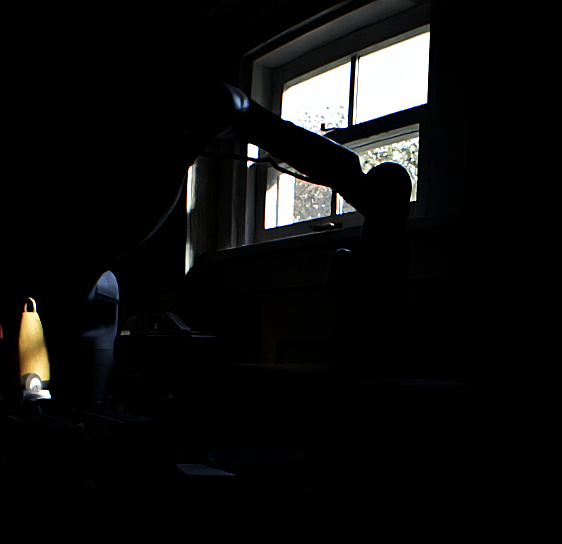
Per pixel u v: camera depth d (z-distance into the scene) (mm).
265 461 755
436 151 1037
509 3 851
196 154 890
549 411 977
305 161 896
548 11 845
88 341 1058
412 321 837
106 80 1883
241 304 1545
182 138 879
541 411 987
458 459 646
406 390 591
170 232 1565
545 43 863
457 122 995
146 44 1609
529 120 913
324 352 1341
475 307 940
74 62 1810
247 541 585
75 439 452
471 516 709
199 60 1461
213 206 1544
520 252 969
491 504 767
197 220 1521
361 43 1230
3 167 1755
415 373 1165
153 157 903
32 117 1771
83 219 2007
